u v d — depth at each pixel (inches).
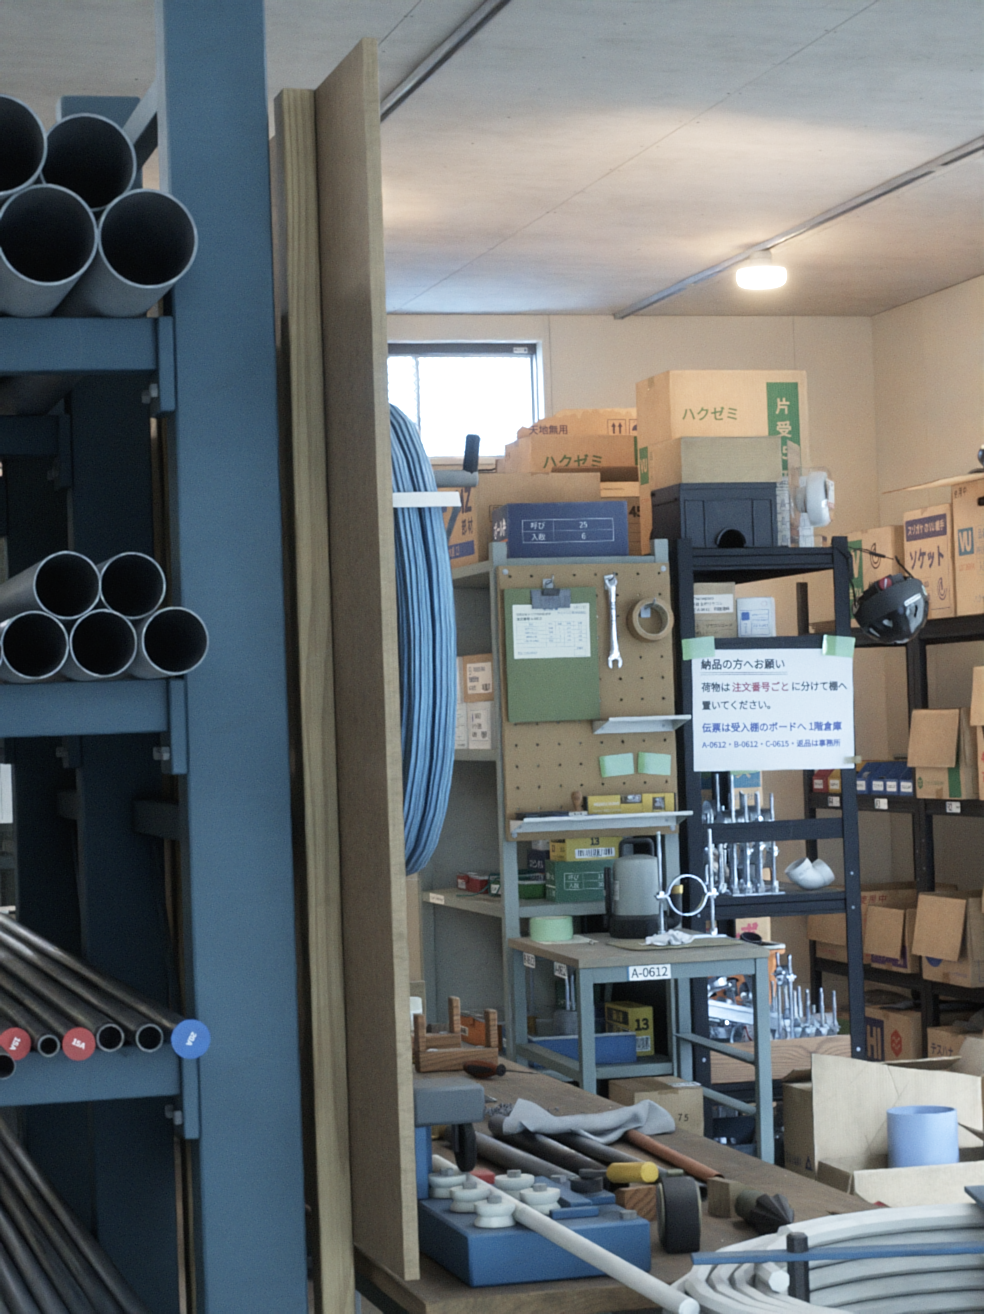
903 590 280.57
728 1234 110.87
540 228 326.96
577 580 275.19
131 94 250.60
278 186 109.30
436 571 103.41
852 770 282.92
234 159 107.34
